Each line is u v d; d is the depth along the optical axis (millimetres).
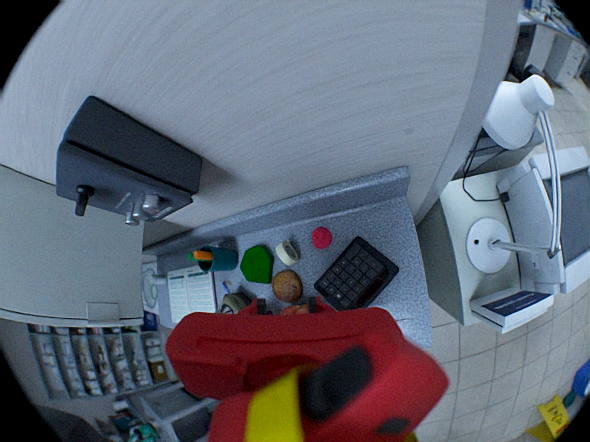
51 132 65
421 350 54
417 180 351
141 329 1753
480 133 270
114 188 121
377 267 346
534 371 424
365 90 146
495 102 167
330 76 131
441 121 183
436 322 950
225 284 507
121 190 128
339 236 409
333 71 126
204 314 152
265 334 134
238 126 174
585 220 136
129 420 756
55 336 528
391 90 145
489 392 582
